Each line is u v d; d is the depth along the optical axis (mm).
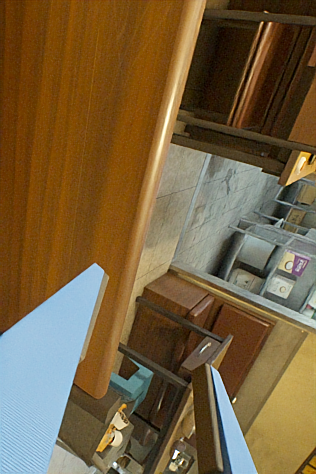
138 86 198
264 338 2736
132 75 198
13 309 351
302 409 2798
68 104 229
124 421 1991
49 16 215
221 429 81
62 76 224
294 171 1413
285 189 6048
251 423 3096
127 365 3199
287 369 2766
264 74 1436
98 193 240
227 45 1978
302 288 4250
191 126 2133
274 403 2919
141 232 236
